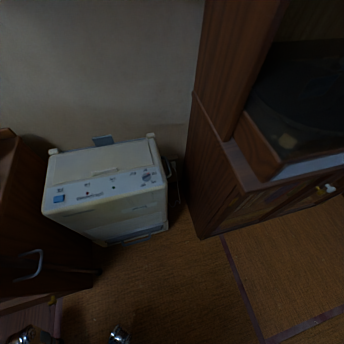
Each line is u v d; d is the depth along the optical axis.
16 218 0.460
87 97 0.534
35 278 0.484
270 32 0.251
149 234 0.891
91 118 0.599
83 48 0.430
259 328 0.791
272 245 0.990
